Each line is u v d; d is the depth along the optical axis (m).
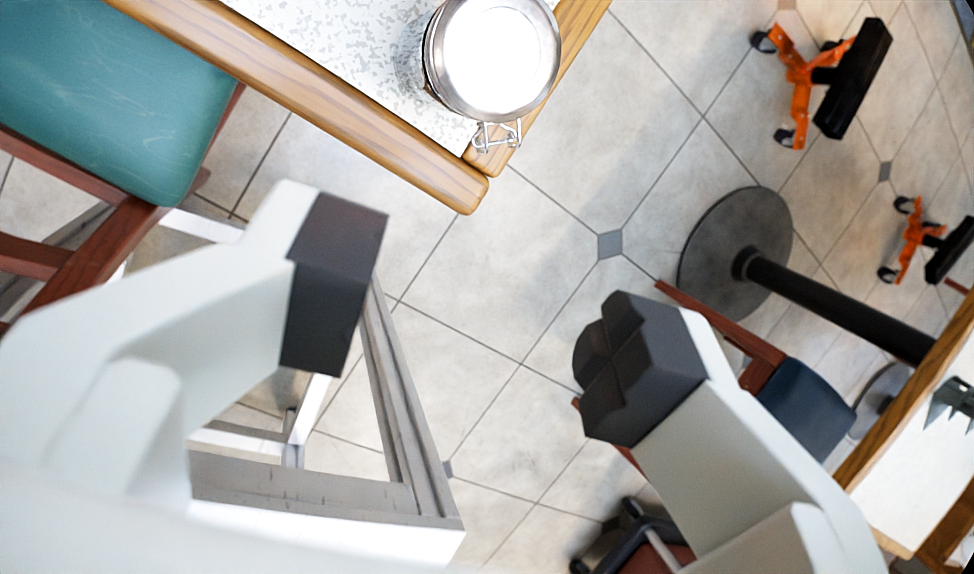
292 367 0.060
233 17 0.210
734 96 1.194
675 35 1.078
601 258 1.255
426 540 0.390
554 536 1.661
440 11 0.160
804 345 1.713
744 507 0.057
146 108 0.424
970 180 1.739
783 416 0.970
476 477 1.421
